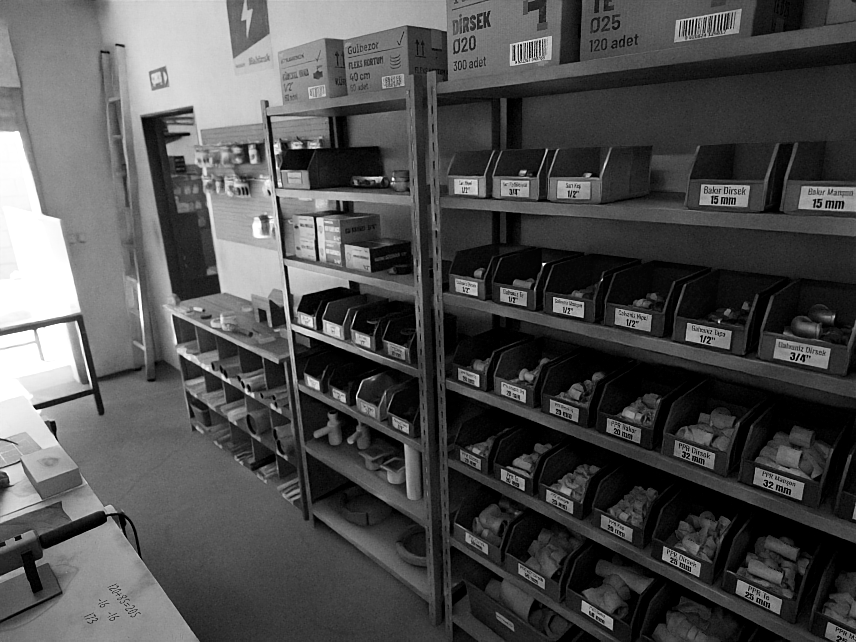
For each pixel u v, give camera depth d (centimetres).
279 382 296.8
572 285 157.0
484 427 199.0
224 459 350.9
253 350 276.0
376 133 238.1
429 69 178.0
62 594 130.8
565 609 169.5
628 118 159.9
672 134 152.3
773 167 106.9
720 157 124.1
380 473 243.7
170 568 260.2
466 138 203.8
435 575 216.0
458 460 190.6
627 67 118.2
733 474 126.8
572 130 173.1
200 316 325.9
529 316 152.6
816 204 101.4
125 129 424.2
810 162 111.9
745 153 127.7
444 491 200.2
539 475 170.1
